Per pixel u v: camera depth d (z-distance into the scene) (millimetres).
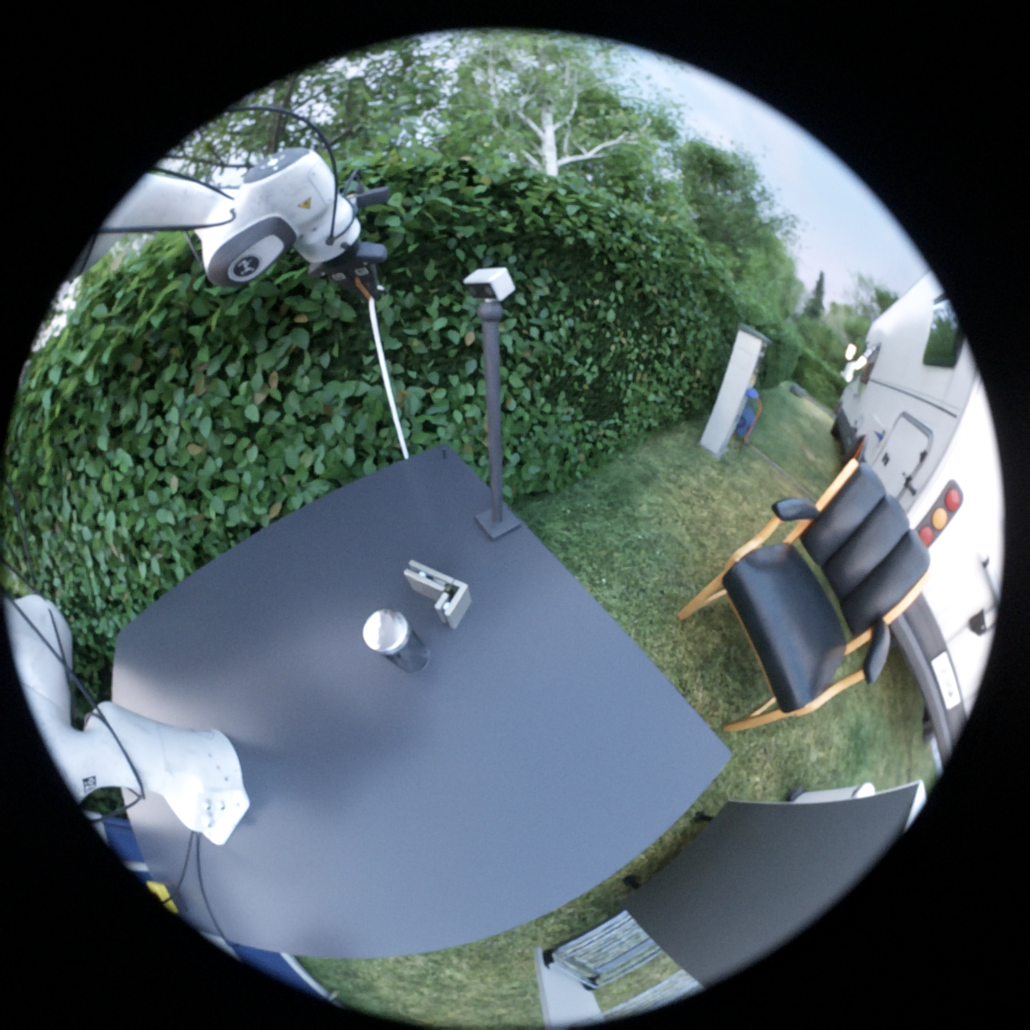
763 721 549
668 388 1532
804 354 4233
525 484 1282
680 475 1733
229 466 534
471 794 243
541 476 1344
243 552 477
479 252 546
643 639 1047
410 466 635
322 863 142
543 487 1429
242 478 578
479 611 407
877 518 392
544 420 1120
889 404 595
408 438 902
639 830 191
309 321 482
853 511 485
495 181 377
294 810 190
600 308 881
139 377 232
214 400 416
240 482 580
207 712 249
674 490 1632
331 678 332
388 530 511
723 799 537
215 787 140
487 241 541
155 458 344
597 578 1235
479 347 798
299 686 317
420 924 98
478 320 721
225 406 459
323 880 121
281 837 152
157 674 254
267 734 258
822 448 2371
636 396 1368
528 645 373
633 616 1114
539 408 1103
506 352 861
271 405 557
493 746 285
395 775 253
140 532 392
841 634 489
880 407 770
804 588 613
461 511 537
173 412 337
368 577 445
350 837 183
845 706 554
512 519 506
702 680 894
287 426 599
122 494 314
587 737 286
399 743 282
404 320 616
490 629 389
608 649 362
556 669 349
